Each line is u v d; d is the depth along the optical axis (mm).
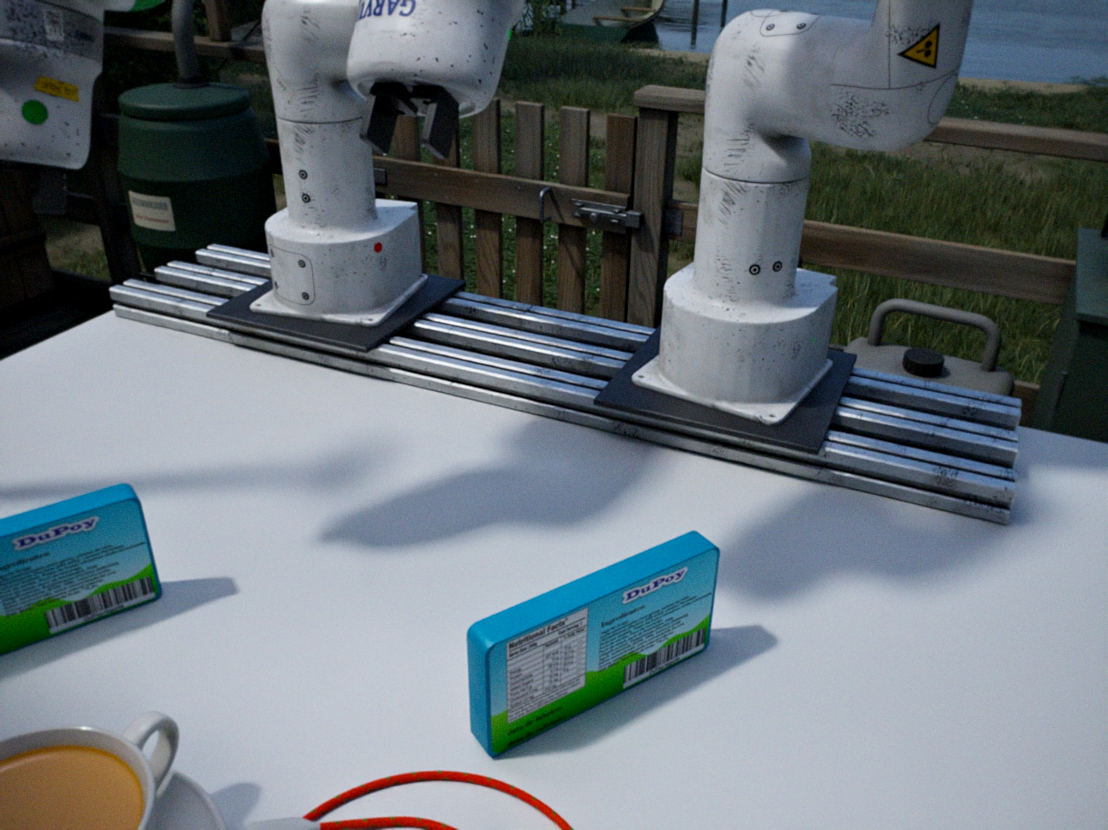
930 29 559
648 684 539
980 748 504
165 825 442
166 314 941
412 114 448
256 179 2410
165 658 549
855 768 491
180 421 785
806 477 728
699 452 757
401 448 755
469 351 884
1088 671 556
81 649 554
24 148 481
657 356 817
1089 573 636
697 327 727
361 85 444
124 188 2381
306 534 655
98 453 739
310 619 580
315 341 850
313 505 685
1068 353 1549
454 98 435
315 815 456
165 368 868
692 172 6737
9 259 2994
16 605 540
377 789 474
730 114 669
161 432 769
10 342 2971
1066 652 569
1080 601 610
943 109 608
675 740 505
